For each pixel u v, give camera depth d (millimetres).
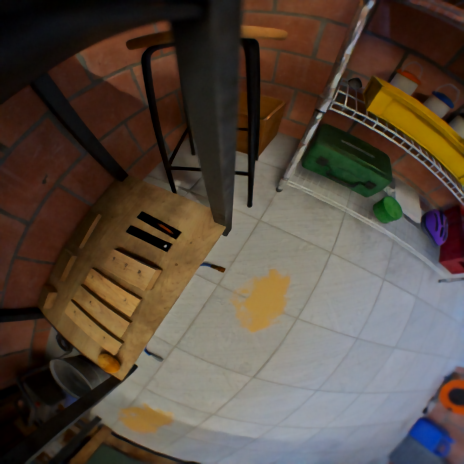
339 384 419
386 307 526
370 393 366
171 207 517
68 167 363
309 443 256
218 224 499
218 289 572
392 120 205
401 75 157
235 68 91
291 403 402
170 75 408
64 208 425
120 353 372
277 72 456
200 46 59
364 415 298
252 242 623
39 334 405
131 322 400
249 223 646
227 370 473
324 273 584
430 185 515
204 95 111
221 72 85
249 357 491
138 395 410
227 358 490
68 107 209
